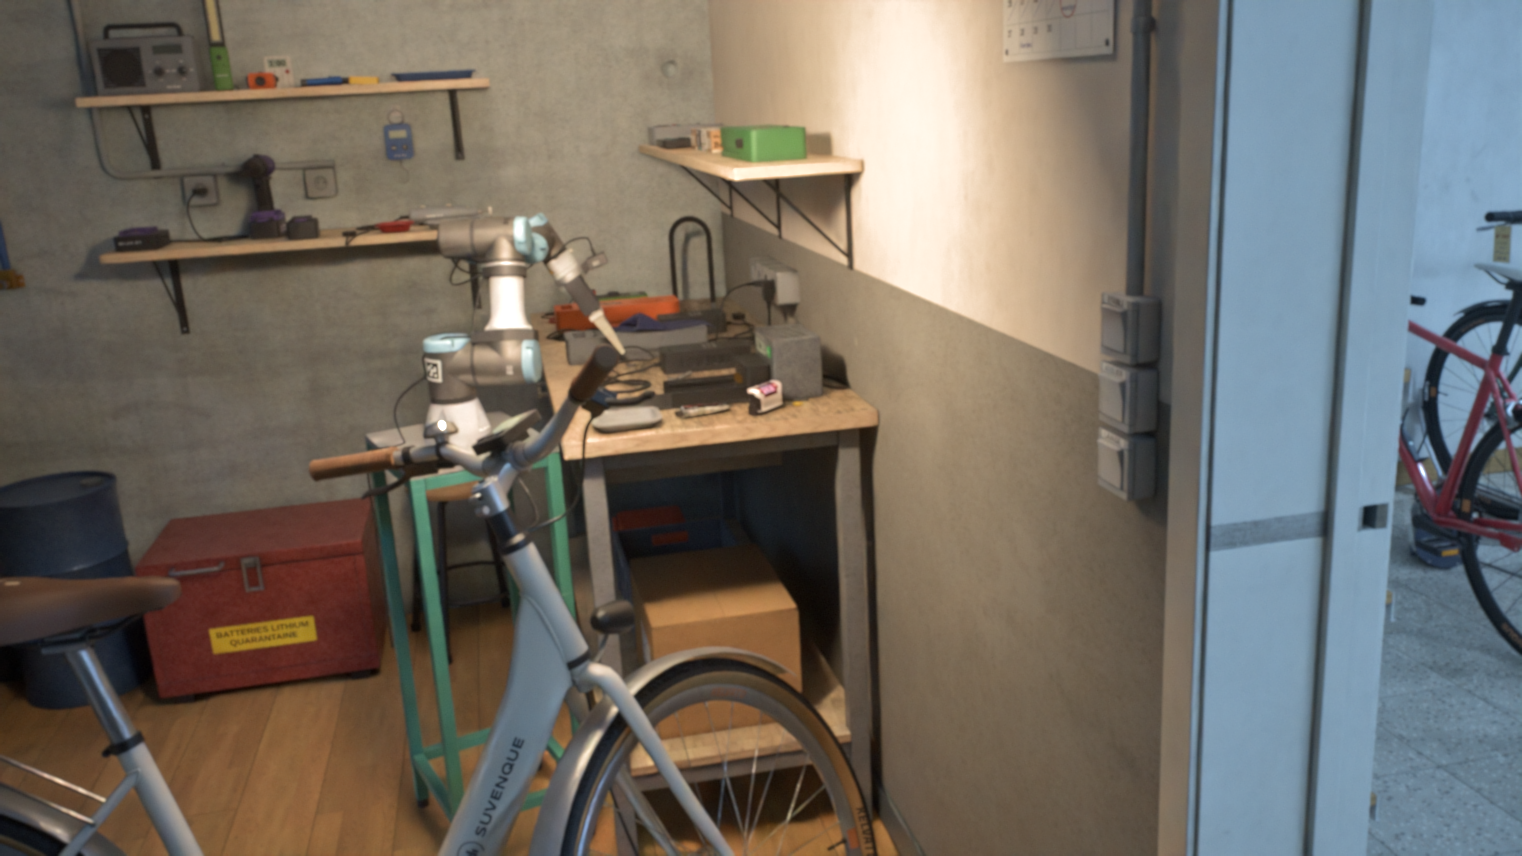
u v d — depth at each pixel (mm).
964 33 1773
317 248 3561
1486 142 4256
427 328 3678
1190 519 1292
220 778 2977
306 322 3604
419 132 3542
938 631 2173
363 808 2812
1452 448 4532
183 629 3307
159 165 3420
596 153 3657
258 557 3287
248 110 3438
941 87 1882
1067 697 1671
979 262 1808
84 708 3377
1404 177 1224
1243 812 1373
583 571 3530
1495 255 3689
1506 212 3633
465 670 3465
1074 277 1518
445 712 2429
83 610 1582
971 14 1741
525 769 1726
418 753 2765
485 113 3566
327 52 3443
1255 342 1235
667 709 1850
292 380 3635
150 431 3589
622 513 3704
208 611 3309
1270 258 1215
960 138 1829
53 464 3557
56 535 3273
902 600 2363
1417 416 4468
